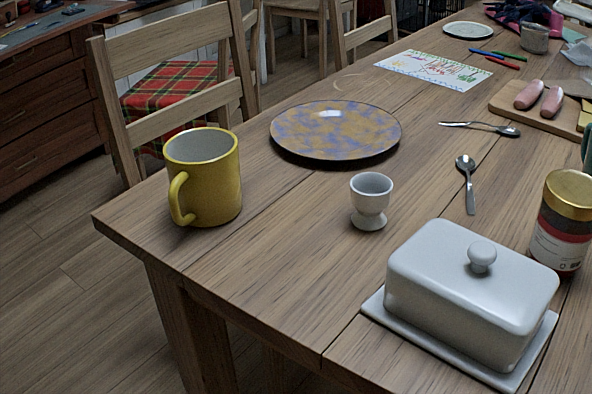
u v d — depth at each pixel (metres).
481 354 0.392
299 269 0.521
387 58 1.046
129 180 0.985
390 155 0.707
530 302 0.377
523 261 0.418
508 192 0.623
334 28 1.365
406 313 0.438
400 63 1.019
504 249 0.433
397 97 0.874
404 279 0.421
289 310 0.474
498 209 0.594
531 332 0.357
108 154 2.270
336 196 0.627
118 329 1.399
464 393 0.383
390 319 0.448
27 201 1.970
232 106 1.661
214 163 0.533
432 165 0.682
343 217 0.592
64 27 1.471
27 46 1.379
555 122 0.760
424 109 0.832
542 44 1.091
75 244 1.728
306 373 1.271
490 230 0.561
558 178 0.468
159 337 1.377
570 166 0.674
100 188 2.033
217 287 0.501
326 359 0.427
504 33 1.250
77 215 1.877
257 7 1.719
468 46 1.132
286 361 1.306
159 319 1.435
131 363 1.295
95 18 1.560
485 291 0.392
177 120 1.048
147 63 0.952
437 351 0.415
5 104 1.696
